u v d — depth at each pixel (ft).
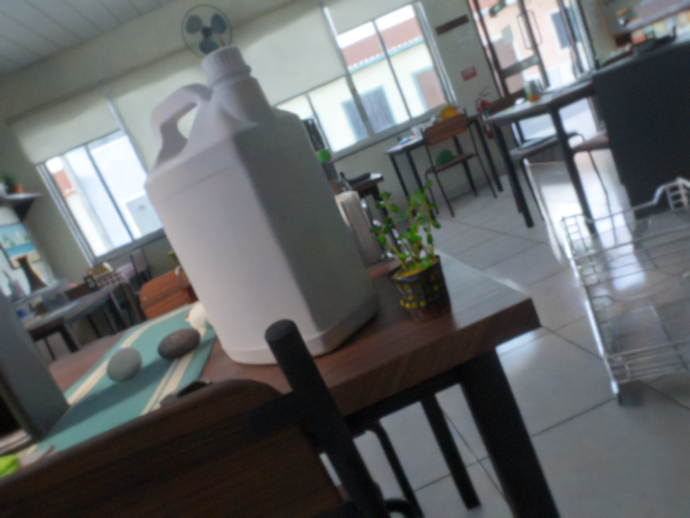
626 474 3.968
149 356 2.741
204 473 1.143
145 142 17.083
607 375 5.219
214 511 1.181
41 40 15.215
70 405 2.405
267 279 1.652
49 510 1.116
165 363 2.455
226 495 1.171
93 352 3.640
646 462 3.997
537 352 6.196
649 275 6.862
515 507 1.718
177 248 1.894
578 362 5.645
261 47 16.972
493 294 1.596
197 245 1.757
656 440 4.162
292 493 1.196
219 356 2.212
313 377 1.096
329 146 18.032
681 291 6.148
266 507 1.199
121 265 17.810
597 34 18.223
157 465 1.118
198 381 1.712
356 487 1.200
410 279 1.553
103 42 16.574
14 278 15.112
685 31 15.380
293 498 1.202
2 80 16.446
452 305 1.651
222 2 16.750
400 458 5.343
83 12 14.638
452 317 1.559
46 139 16.744
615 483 3.932
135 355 2.444
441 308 1.593
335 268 1.734
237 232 1.631
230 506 1.183
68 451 1.088
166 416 1.083
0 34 13.846
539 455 4.549
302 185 1.686
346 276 1.766
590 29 18.167
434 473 4.902
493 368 1.614
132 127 16.962
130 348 2.459
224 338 1.950
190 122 17.129
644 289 6.563
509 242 10.800
